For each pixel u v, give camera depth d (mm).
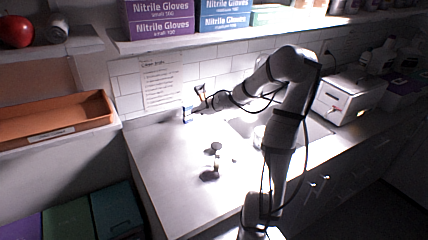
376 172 1852
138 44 757
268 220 593
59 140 779
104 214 1150
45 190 1129
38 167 1048
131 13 730
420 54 1869
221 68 1268
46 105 896
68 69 896
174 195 884
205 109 988
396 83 1459
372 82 1285
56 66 870
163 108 1214
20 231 1063
